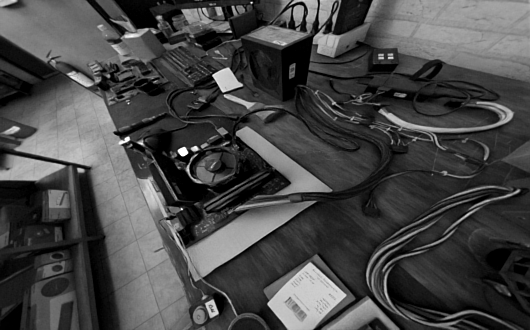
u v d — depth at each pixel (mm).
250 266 230
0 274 1012
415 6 371
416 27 395
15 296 936
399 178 263
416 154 281
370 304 184
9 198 1249
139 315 922
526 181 214
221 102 452
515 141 266
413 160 276
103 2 1514
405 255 204
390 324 174
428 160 272
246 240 240
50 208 1111
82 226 1147
